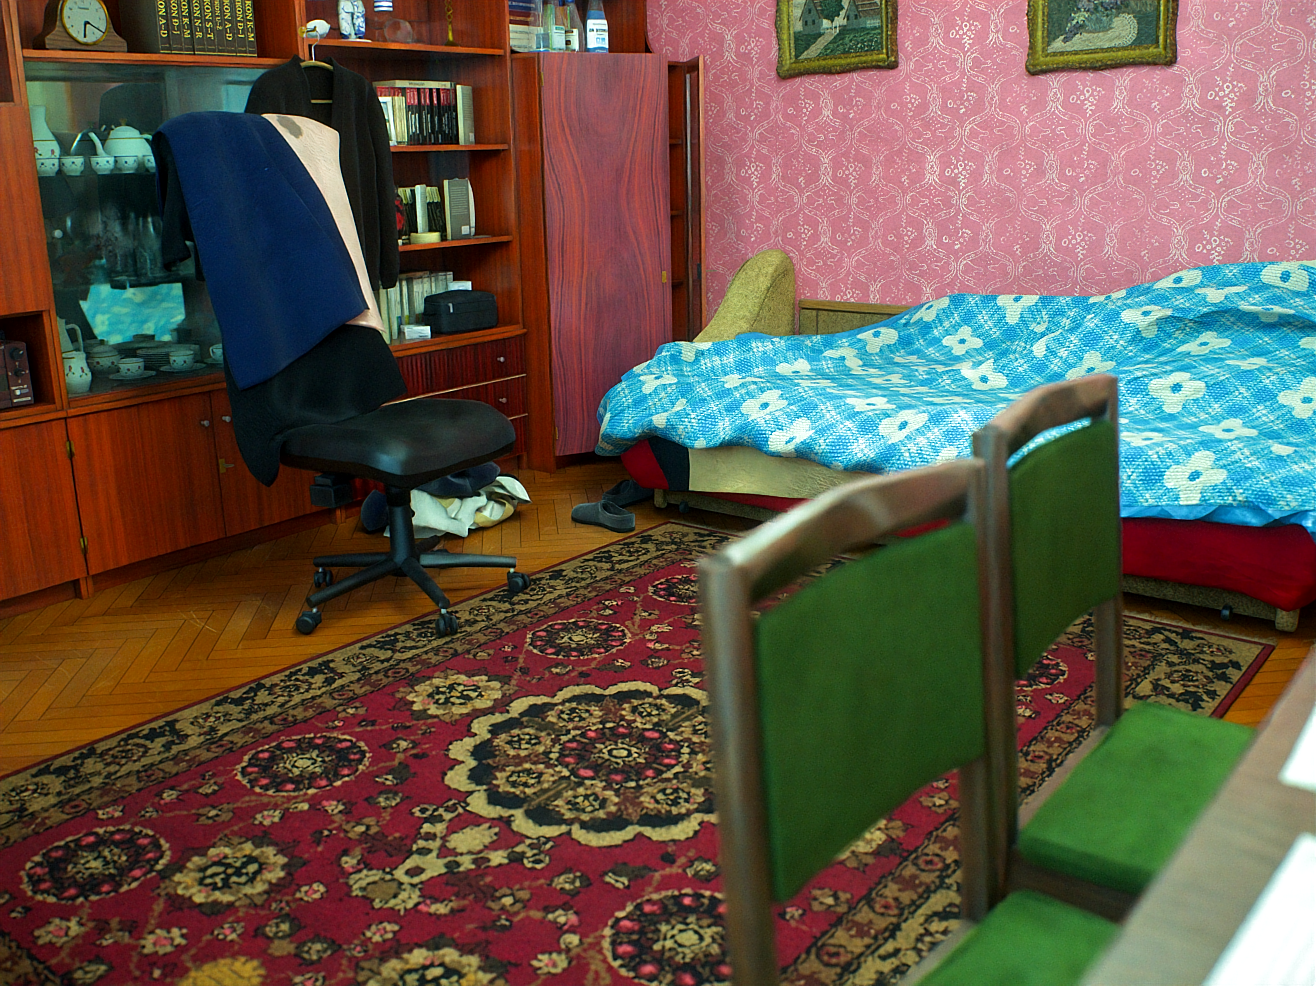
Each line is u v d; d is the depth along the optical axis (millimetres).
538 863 2134
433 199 4586
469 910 2003
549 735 2605
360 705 2763
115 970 1859
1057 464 1461
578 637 3129
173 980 1836
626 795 2355
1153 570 3136
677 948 1897
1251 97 3770
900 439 3394
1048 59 4105
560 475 4736
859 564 1053
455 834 2230
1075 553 1519
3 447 3227
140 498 3558
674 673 2902
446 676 2910
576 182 4511
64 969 1862
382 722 2678
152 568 3680
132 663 3040
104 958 1888
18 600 3373
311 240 3314
